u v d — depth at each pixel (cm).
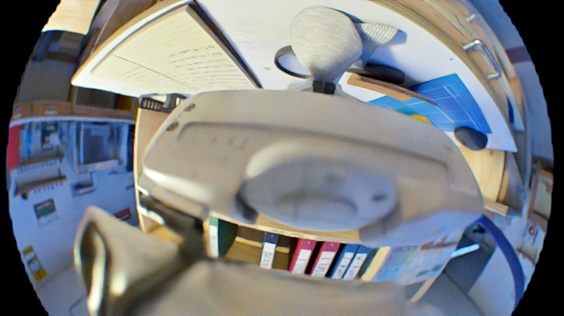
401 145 5.3
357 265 50.1
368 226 6.2
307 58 10.9
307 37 9.9
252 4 8.3
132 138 138.9
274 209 6.5
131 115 109.6
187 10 7.3
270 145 5.8
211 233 53.7
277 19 10.4
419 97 11.4
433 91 11.9
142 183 6.2
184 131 6.7
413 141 5.5
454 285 97.2
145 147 56.3
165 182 5.1
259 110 6.9
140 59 14.1
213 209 5.9
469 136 12.5
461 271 119.9
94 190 97.8
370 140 5.5
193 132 6.6
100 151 96.7
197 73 23.9
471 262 126.2
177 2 6.4
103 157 103.0
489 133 8.6
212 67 21.4
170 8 6.8
